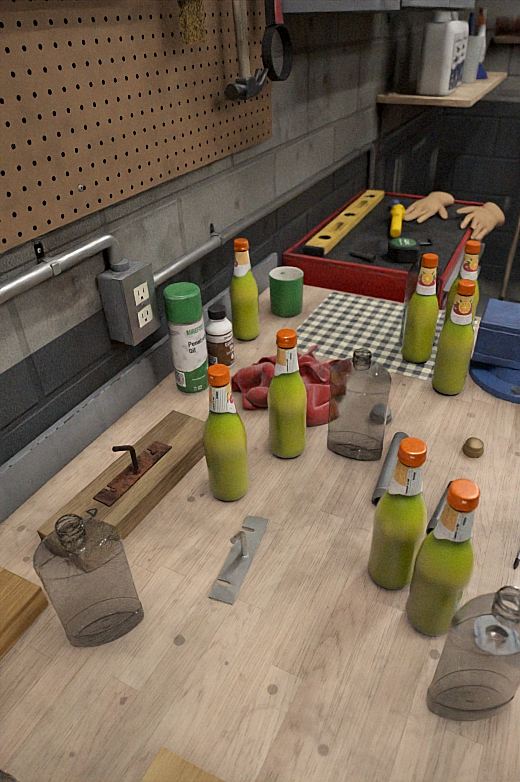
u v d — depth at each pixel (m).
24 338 0.750
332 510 0.771
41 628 0.632
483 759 0.502
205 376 1.006
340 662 0.589
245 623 0.632
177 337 0.942
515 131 2.783
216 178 1.084
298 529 0.745
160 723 0.542
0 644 0.593
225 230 1.137
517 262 3.138
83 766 0.509
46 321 0.778
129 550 0.724
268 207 1.271
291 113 1.306
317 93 1.411
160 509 0.783
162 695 0.565
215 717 0.545
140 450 0.834
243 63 0.943
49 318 0.782
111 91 0.749
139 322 0.886
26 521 0.771
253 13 1.014
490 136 2.851
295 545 0.723
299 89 1.312
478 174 2.982
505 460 0.841
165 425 0.882
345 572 0.685
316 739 0.525
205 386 1.016
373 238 1.545
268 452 0.877
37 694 0.568
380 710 0.545
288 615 0.639
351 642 0.608
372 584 0.669
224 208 1.139
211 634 0.622
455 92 1.878
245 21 0.911
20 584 0.640
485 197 3.029
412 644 0.603
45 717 0.548
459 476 0.817
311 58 1.329
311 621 0.631
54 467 0.841
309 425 0.921
